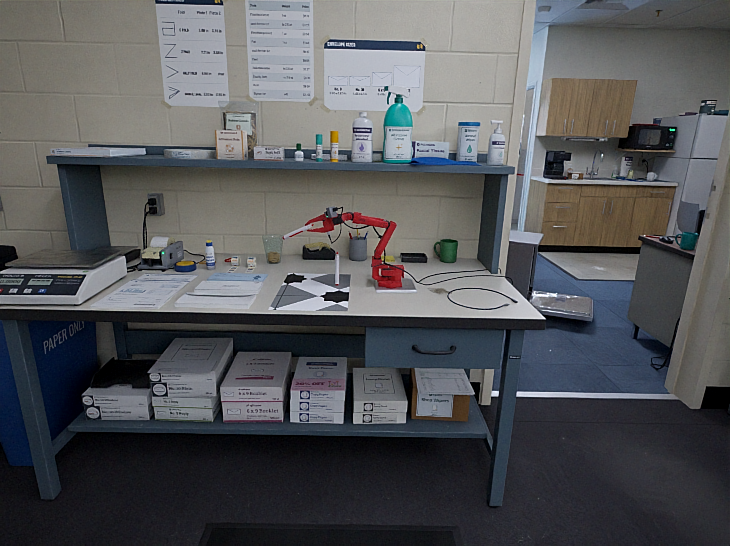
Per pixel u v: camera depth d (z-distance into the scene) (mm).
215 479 1839
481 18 1890
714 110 5243
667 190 5492
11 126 2002
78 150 1733
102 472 1862
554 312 3408
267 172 2063
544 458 2006
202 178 2070
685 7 4655
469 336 1502
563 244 5676
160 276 1790
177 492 1768
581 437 2155
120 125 2003
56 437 1760
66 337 1965
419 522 1656
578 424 2254
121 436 2085
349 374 2230
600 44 5563
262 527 1609
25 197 2090
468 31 1903
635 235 5648
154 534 1581
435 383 1870
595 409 2384
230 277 1775
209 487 1796
